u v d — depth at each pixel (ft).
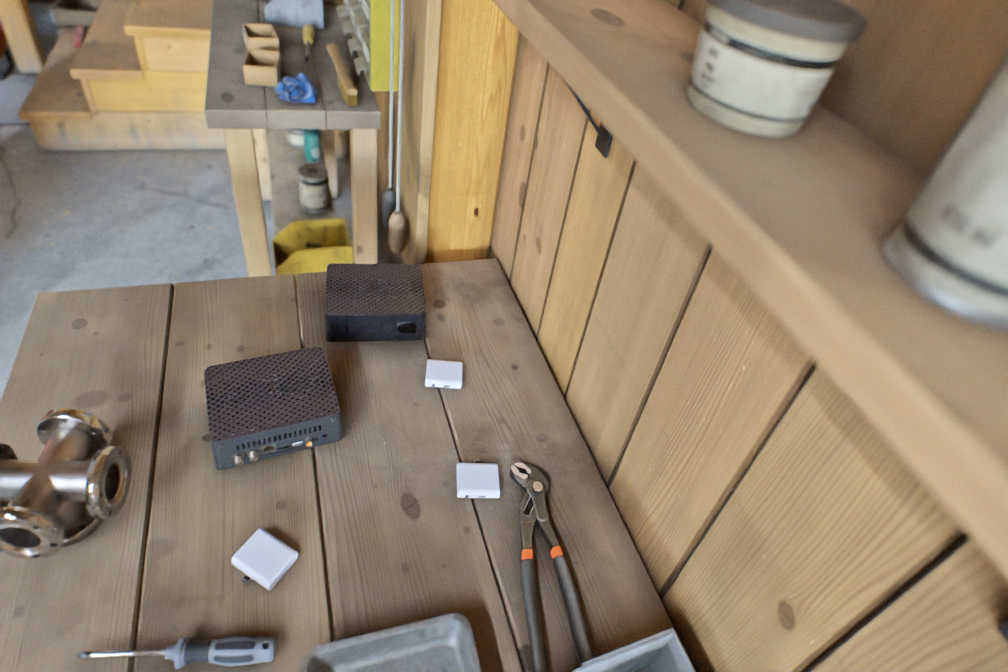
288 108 4.319
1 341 6.178
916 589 1.277
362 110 4.486
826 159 1.124
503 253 3.576
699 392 1.916
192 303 2.949
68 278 6.977
